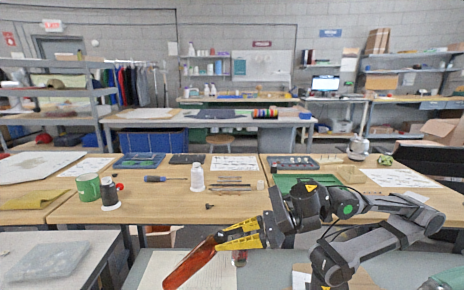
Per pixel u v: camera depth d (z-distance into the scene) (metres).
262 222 0.541
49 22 4.349
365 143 1.225
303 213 0.471
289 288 0.657
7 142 4.157
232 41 4.466
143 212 0.822
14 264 0.662
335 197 0.496
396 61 4.562
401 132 4.467
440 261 0.767
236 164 1.244
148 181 1.032
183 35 4.438
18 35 4.476
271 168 1.125
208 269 0.724
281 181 1.045
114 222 0.804
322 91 4.466
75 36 4.494
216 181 1.054
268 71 4.618
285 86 4.727
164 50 4.532
